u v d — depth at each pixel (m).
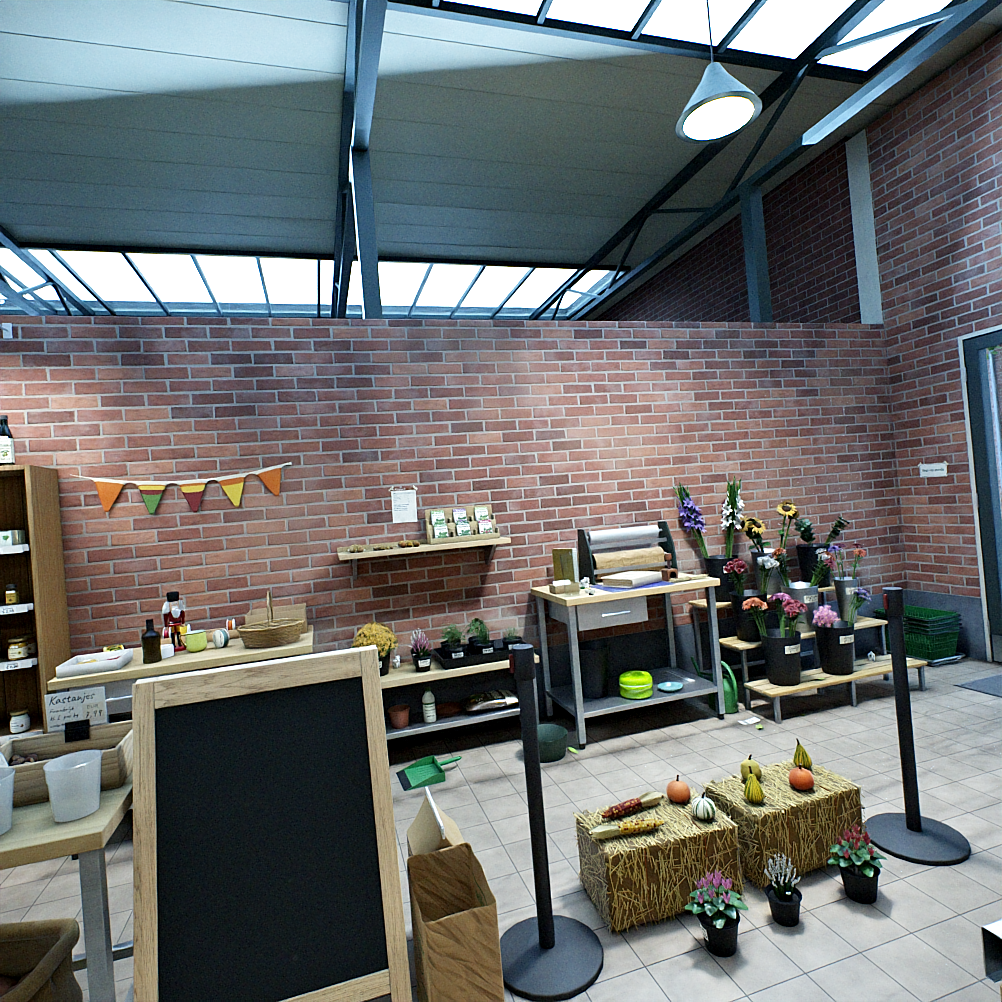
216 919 1.476
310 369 3.598
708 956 1.824
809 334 4.684
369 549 3.660
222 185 5.069
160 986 1.413
